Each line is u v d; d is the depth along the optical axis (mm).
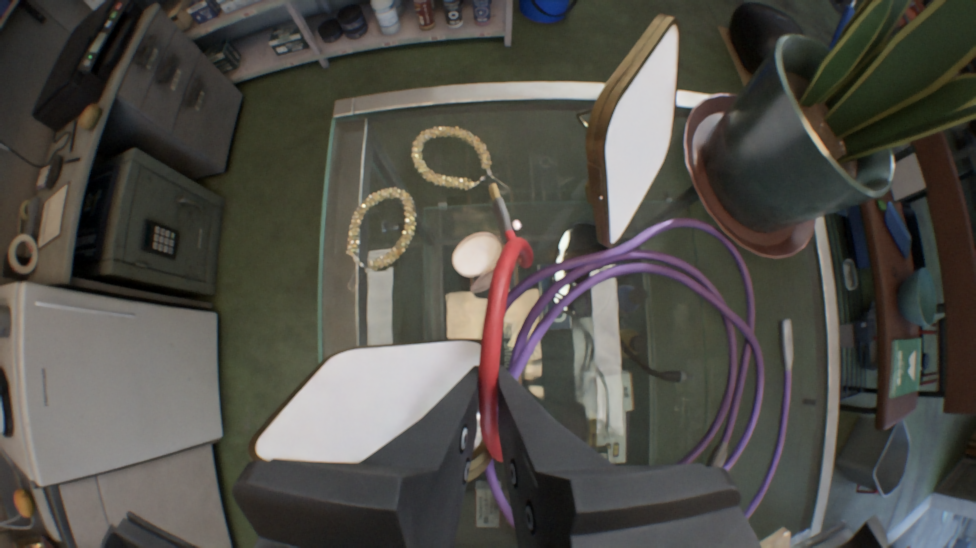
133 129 800
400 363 228
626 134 176
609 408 621
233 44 1300
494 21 1239
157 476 742
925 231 1138
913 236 971
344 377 213
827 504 979
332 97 1309
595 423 686
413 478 51
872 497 947
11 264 419
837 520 955
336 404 180
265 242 1226
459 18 1189
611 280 489
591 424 686
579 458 69
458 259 271
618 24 1330
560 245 493
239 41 1300
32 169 526
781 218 221
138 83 692
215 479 1018
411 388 194
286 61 1253
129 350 708
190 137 999
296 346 1167
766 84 167
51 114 500
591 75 1286
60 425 415
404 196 274
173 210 965
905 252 690
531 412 90
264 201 1251
